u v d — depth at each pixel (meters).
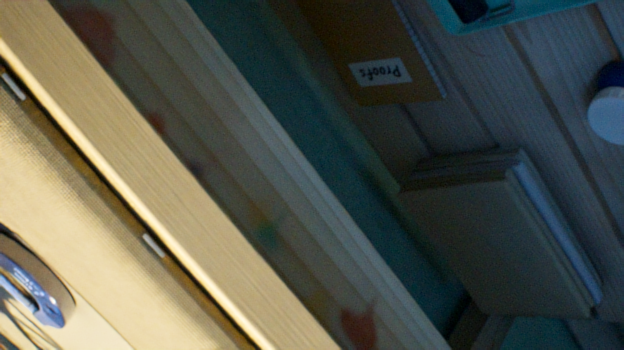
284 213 0.358
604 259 1.033
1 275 0.349
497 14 0.799
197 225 0.283
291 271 0.359
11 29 0.242
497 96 0.934
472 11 0.796
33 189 0.259
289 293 0.307
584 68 0.824
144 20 0.318
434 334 0.417
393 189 1.238
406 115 1.067
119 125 0.265
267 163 0.354
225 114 0.341
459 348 1.223
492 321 1.242
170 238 0.276
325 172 1.150
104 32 0.306
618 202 0.940
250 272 0.296
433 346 0.416
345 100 1.112
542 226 0.969
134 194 0.268
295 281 0.360
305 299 0.363
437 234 1.087
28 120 0.248
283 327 0.304
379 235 1.212
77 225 0.262
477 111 0.991
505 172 0.939
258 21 1.089
